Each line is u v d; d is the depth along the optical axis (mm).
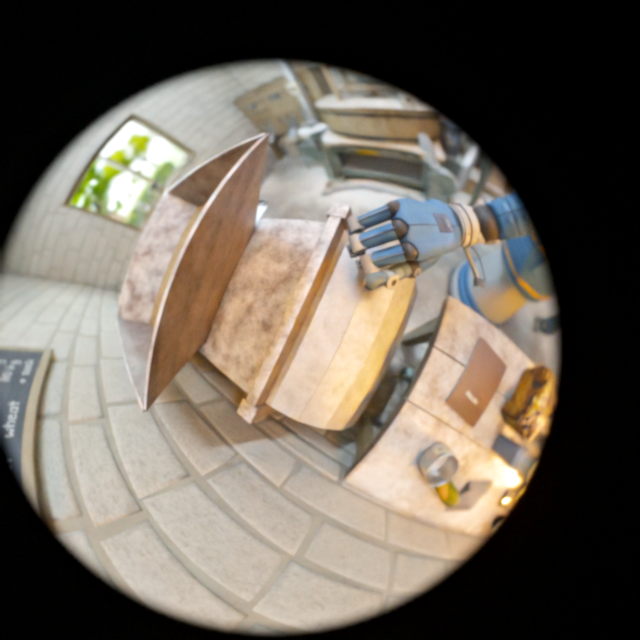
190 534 138
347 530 215
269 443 472
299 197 1436
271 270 399
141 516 122
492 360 179
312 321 361
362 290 322
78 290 693
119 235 930
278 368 374
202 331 423
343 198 1178
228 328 462
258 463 376
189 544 119
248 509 236
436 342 293
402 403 348
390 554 120
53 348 239
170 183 968
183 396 499
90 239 699
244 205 255
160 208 385
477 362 211
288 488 326
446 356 276
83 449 143
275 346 349
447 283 762
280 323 346
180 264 178
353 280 326
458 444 218
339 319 343
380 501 311
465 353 242
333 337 350
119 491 134
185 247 170
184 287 221
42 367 154
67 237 479
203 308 354
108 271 1024
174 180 989
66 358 267
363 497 332
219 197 163
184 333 300
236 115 688
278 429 565
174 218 415
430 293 853
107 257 944
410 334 631
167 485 210
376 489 327
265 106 553
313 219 1353
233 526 187
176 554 91
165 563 65
